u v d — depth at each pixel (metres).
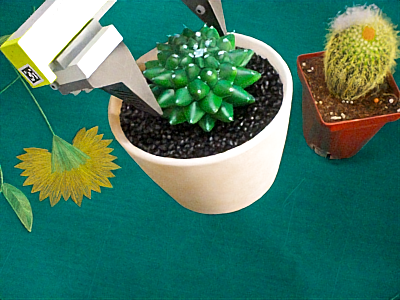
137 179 1.045
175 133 0.705
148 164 0.691
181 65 0.679
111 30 0.640
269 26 1.181
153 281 0.981
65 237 0.998
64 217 1.011
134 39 1.150
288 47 1.166
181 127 0.709
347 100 1.035
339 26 0.989
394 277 1.011
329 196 1.057
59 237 0.998
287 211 1.041
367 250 1.025
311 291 0.992
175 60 0.681
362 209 1.052
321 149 1.070
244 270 0.998
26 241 0.992
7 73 1.105
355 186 1.067
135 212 1.023
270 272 1.000
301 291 0.991
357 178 1.073
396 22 1.205
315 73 1.046
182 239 1.011
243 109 0.712
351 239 1.030
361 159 1.088
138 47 1.144
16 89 1.094
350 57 0.977
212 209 0.737
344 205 1.053
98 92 1.103
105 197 1.029
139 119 0.720
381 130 1.113
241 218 1.031
